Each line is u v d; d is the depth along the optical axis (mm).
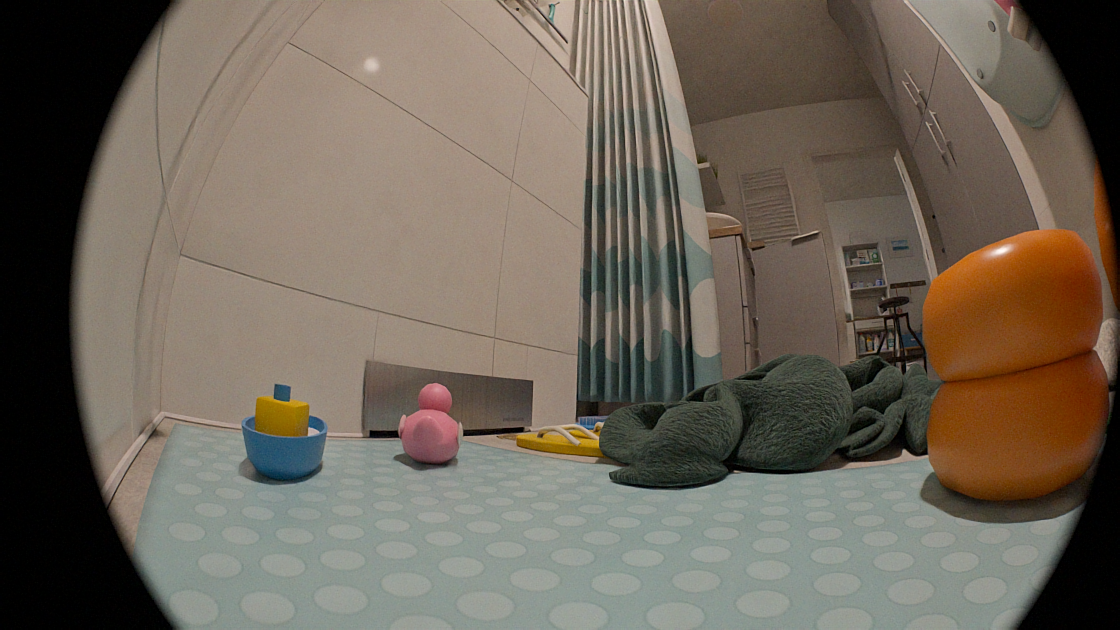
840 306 2254
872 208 3886
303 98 278
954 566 51
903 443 273
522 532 150
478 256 557
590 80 1108
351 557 89
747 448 291
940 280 131
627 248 939
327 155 324
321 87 298
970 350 100
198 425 166
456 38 504
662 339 814
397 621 61
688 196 840
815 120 2555
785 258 1692
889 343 3326
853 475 199
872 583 68
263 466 126
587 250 978
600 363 917
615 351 881
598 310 935
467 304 529
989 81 313
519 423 589
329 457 219
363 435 351
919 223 2059
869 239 3870
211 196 194
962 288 106
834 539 111
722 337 1305
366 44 344
